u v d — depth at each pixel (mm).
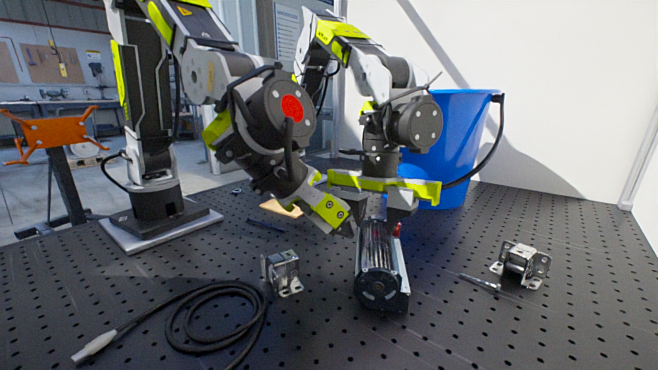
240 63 288
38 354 289
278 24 2038
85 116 1770
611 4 589
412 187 402
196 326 323
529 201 687
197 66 269
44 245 498
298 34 2207
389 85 346
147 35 411
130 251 465
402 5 857
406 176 637
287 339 305
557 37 655
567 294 371
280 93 241
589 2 608
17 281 403
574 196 712
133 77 419
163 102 467
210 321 330
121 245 478
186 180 3439
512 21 700
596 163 669
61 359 284
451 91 526
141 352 291
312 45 550
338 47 437
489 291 378
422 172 614
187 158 4608
